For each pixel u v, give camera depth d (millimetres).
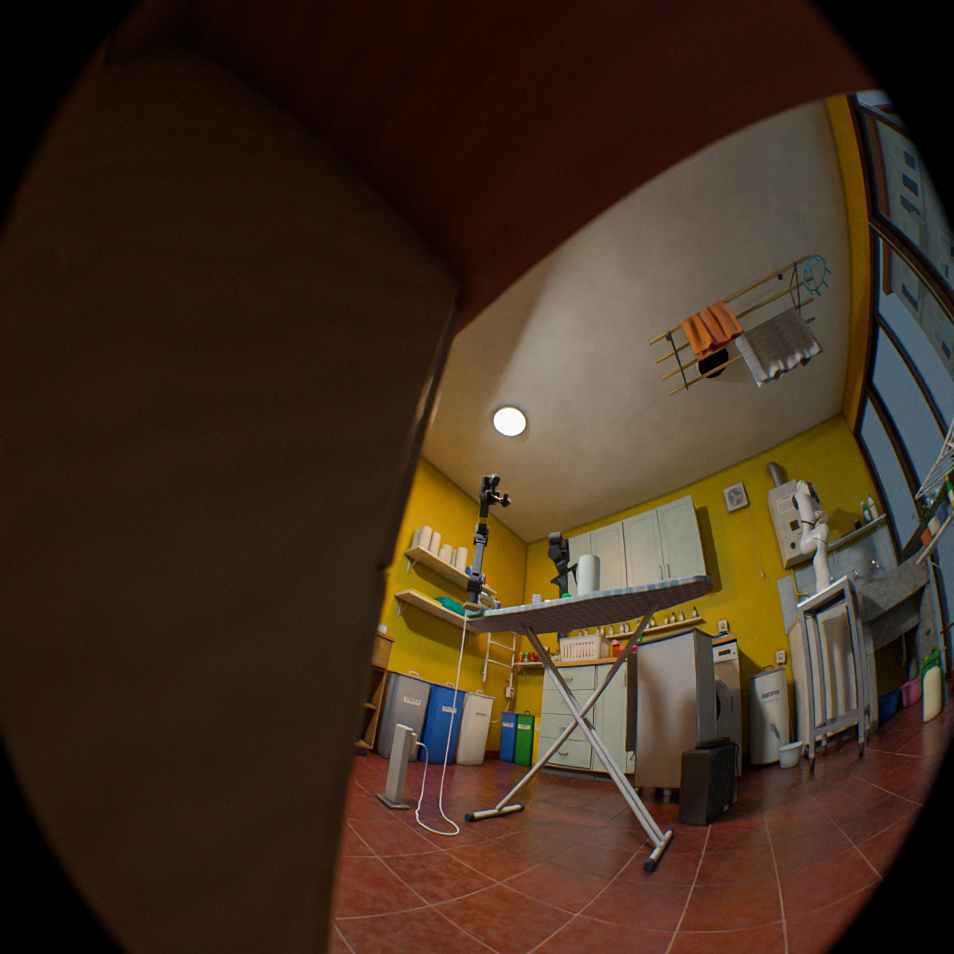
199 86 77
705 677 1378
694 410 2255
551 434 2817
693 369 1991
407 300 202
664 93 114
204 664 72
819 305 1166
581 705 2297
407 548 2912
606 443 2764
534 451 3022
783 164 722
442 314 230
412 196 215
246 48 88
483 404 2696
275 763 78
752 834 453
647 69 105
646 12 70
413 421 178
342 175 182
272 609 97
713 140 124
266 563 100
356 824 724
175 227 82
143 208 64
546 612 1347
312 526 119
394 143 181
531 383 2446
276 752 80
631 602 1138
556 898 462
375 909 348
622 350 2056
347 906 326
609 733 2006
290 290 133
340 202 174
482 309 289
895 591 605
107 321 56
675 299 1663
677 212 1269
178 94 64
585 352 2143
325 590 116
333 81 136
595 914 370
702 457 2610
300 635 103
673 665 1470
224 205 105
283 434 118
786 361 1120
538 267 1761
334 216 167
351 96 148
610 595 1120
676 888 376
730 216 1139
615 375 2224
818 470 1756
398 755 1115
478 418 2828
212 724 67
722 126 111
